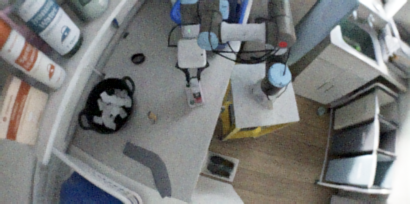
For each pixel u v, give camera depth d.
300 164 1.472
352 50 0.868
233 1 0.743
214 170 1.423
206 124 0.693
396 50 0.734
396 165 0.747
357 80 1.084
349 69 1.026
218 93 0.736
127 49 0.804
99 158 0.630
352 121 1.180
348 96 1.385
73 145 0.640
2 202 0.197
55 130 0.289
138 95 0.727
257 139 1.553
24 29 0.227
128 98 0.663
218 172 1.440
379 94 0.974
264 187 1.408
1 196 0.202
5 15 0.159
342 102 1.488
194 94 0.639
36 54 0.220
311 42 0.971
